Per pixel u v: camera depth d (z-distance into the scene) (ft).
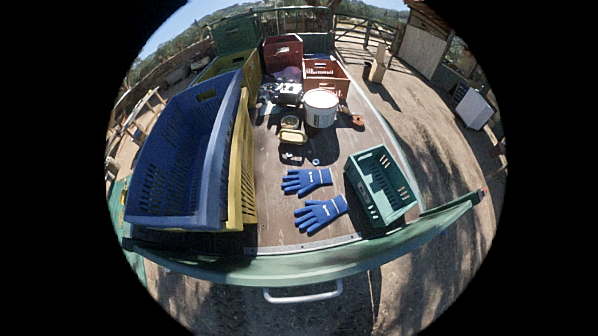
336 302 2.422
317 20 7.959
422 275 2.438
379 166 1.999
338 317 2.159
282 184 1.892
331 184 1.927
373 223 1.532
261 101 2.619
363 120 2.451
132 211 0.549
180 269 0.546
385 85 7.291
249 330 1.825
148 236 0.804
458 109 6.091
